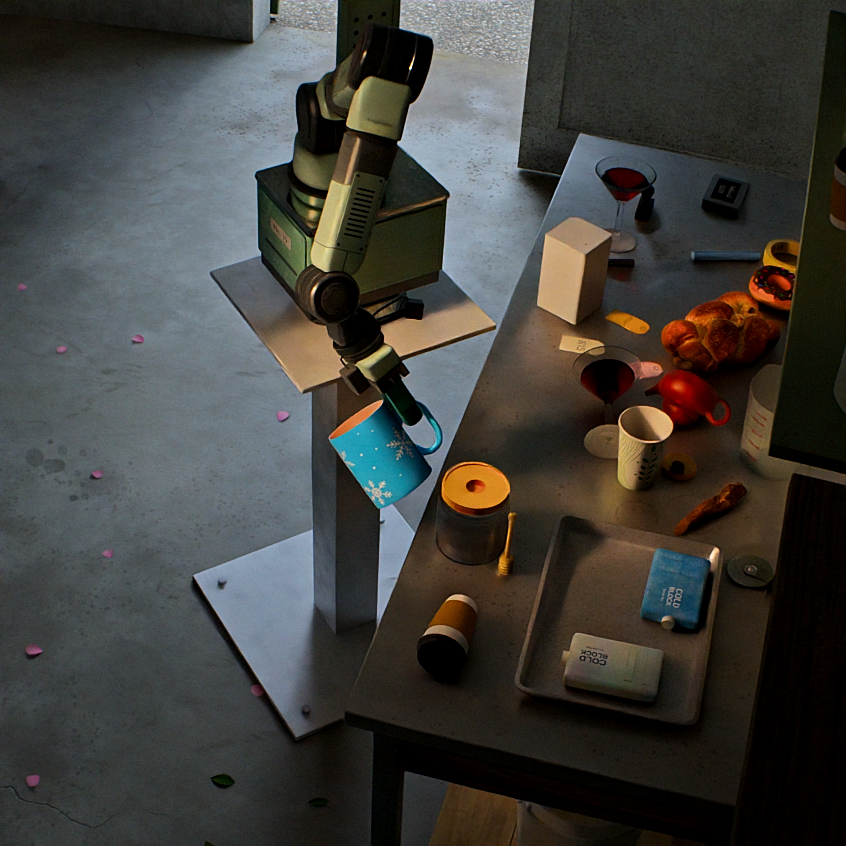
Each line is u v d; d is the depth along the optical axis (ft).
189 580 10.507
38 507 10.885
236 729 9.646
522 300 8.196
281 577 10.538
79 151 14.355
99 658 9.952
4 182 13.909
